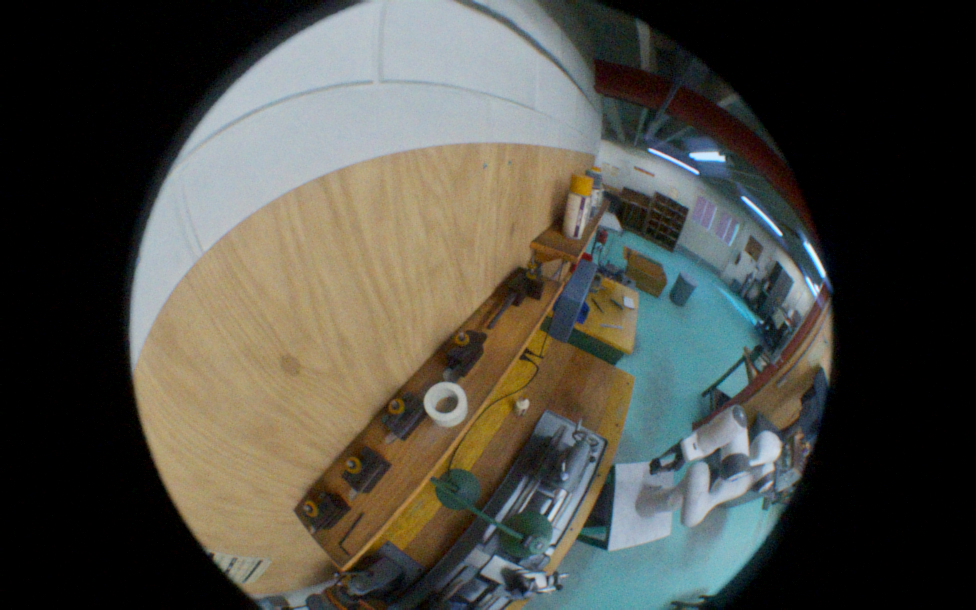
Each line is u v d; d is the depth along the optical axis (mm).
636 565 697
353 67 63
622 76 351
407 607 322
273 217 99
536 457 780
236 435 106
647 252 3781
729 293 3099
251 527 94
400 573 413
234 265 84
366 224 180
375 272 218
